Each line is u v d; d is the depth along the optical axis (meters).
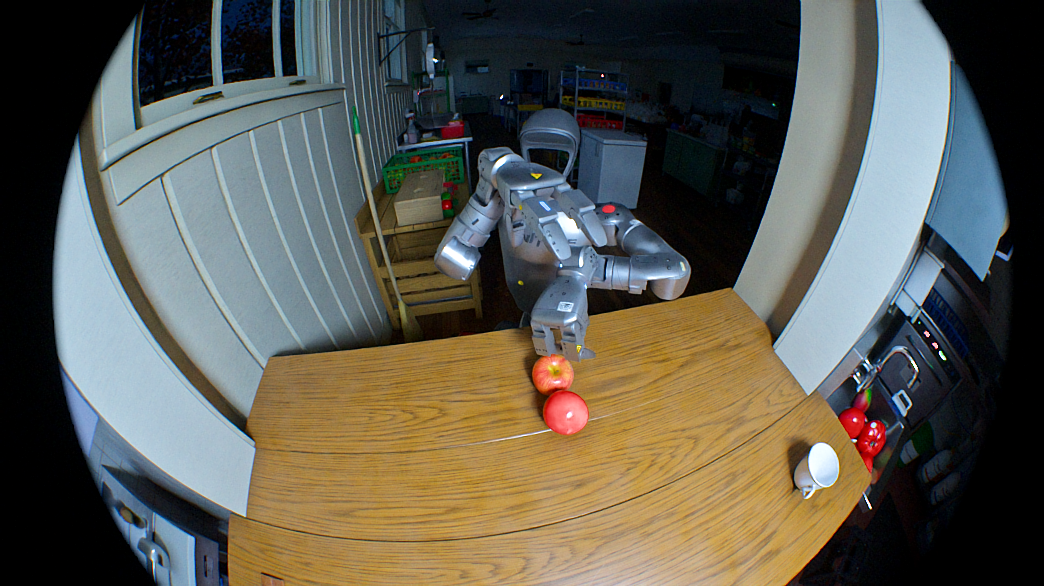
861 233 0.311
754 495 0.319
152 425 0.119
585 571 0.271
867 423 0.381
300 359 0.533
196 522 0.367
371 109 1.599
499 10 5.652
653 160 5.525
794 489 0.302
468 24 7.036
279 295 0.670
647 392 0.510
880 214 0.260
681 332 0.629
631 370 0.552
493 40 10.056
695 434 0.432
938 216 0.135
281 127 0.643
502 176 0.359
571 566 0.279
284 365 0.512
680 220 3.212
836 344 0.387
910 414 0.615
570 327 0.417
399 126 2.496
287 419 0.413
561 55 11.063
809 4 0.233
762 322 0.645
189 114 0.221
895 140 0.182
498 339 0.615
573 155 0.517
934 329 0.522
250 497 0.264
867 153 0.254
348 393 0.485
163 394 0.161
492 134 7.234
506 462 0.410
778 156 5.157
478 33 8.696
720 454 0.394
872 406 0.447
